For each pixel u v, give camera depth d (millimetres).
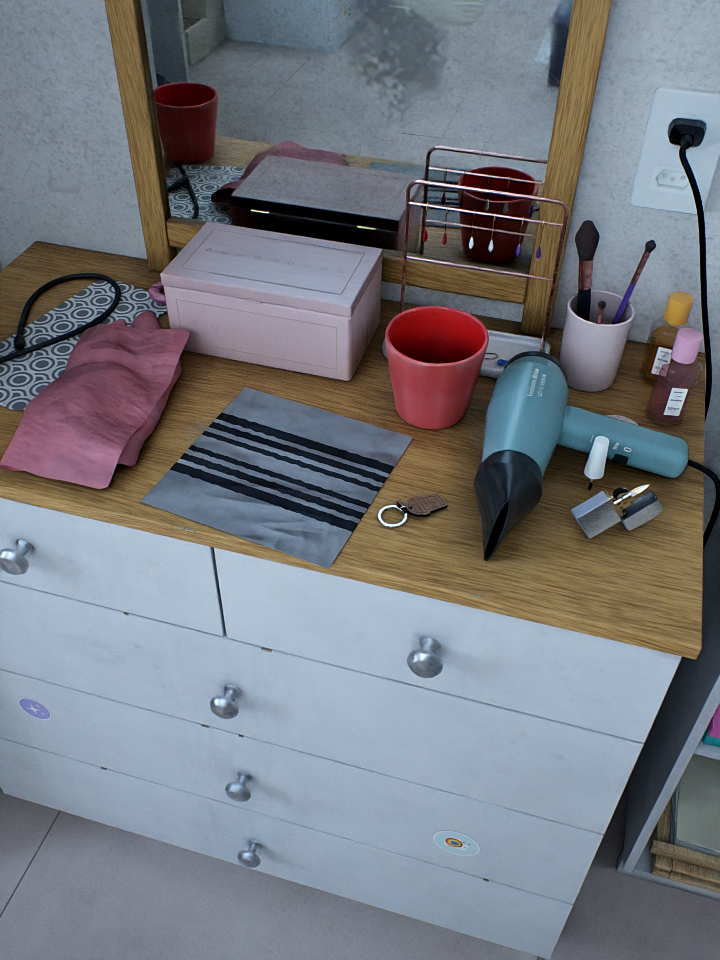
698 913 1382
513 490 770
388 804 1093
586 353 962
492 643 830
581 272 951
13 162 1163
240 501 860
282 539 825
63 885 1398
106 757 1233
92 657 1059
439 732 955
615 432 879
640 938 1353
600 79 898
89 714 1160
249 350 1014
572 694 847
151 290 1111
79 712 1165
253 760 1116
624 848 1385
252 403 972
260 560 846
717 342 1051
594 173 961
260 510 852
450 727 943
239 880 1408
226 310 986
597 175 962
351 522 842
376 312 1059
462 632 832
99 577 942
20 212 1214
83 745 1228
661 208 955
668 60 869
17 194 1195
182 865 1424
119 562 914
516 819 1030
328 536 828
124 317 1090
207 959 1322
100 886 1397
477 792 1015
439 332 959
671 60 869
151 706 1098
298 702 995
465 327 941
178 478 882
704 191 931
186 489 871
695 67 867
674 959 1332
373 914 1373
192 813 1275
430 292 1116
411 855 1167
